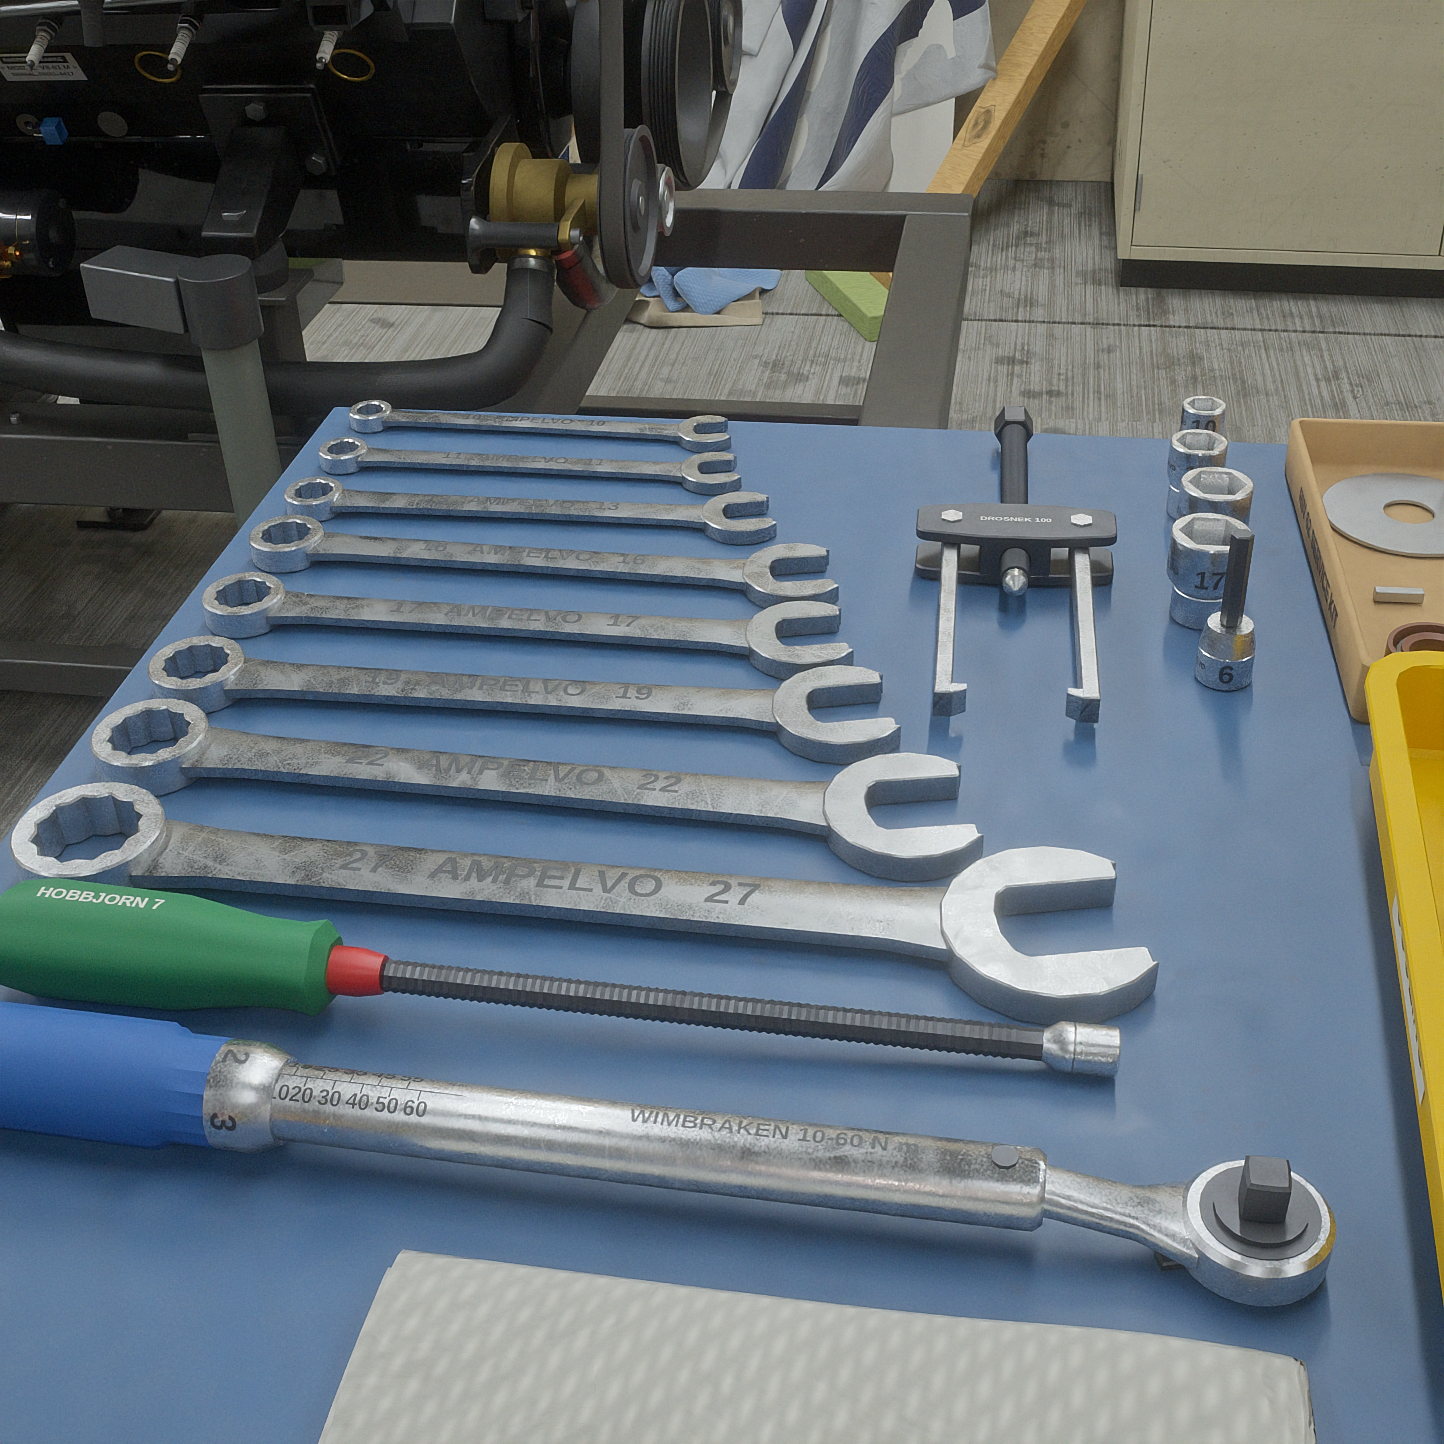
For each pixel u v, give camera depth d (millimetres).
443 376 1561
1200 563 583
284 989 453
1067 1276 391
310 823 534
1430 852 496
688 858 513
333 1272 400
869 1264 396
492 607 616
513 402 1712
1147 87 2813
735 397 2753
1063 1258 395
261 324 1521
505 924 493
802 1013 443
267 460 1577
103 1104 415
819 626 605
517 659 602
